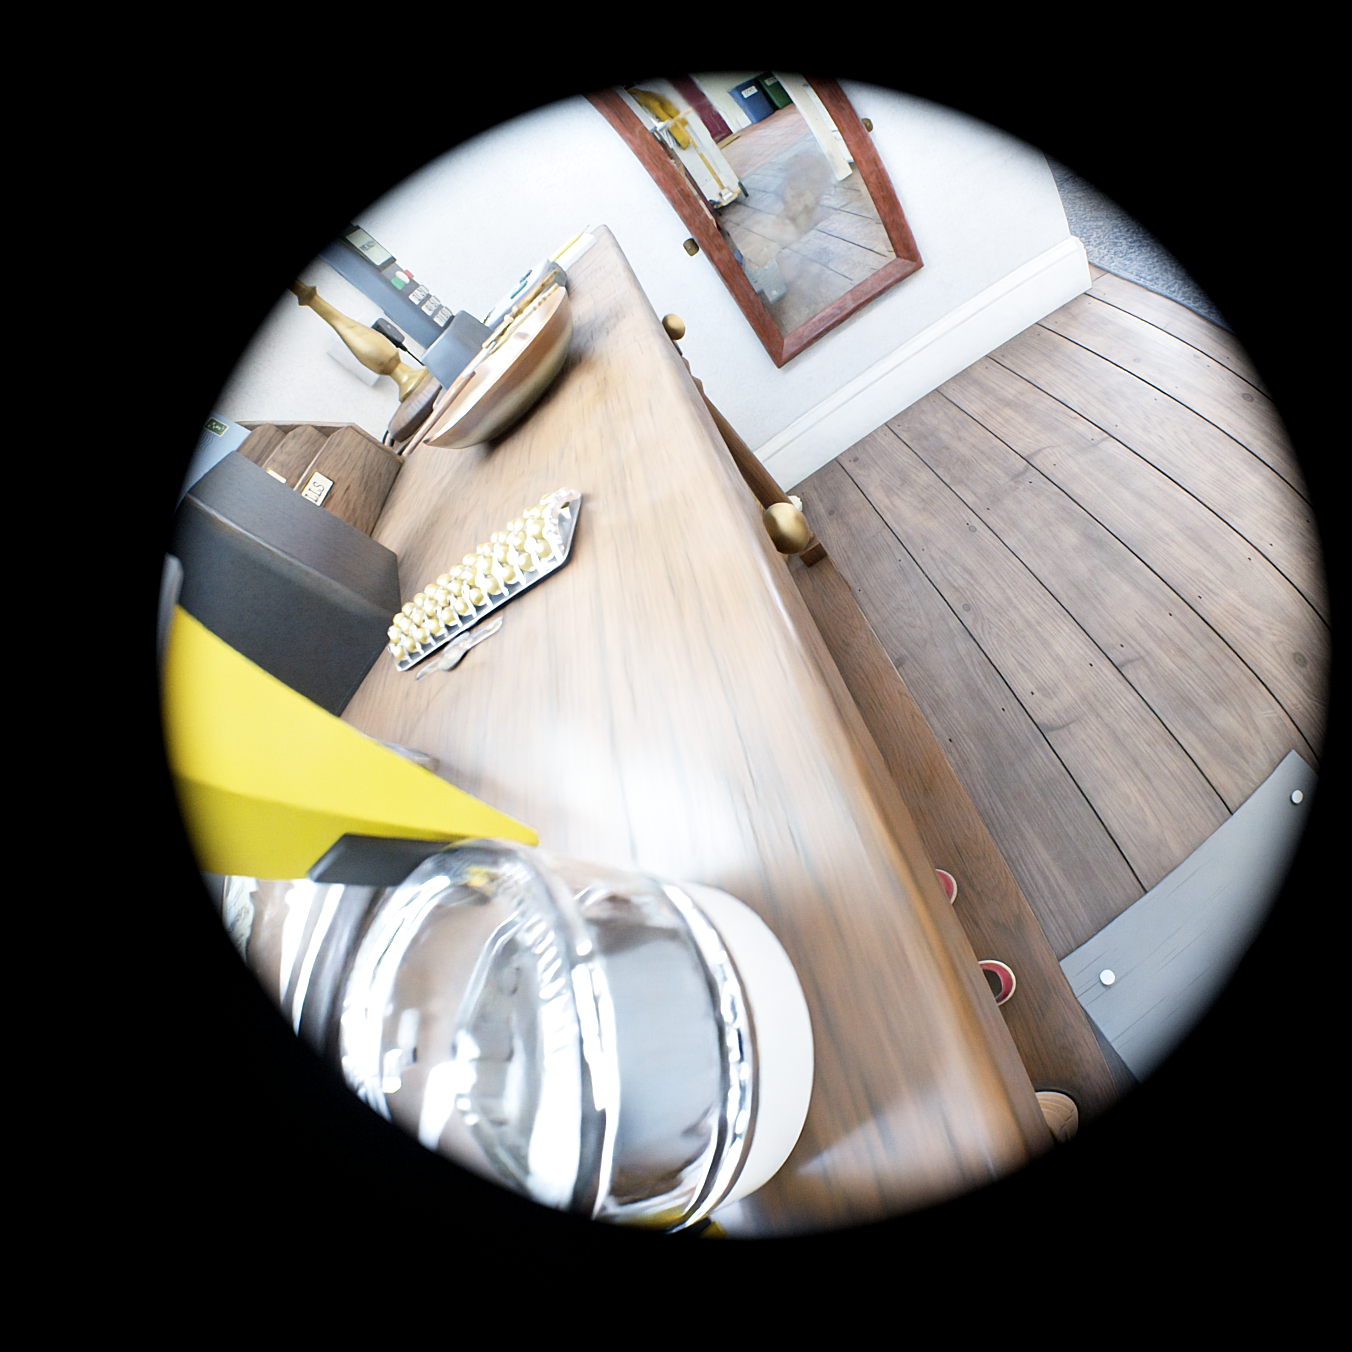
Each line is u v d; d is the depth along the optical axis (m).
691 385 0.211
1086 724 0.755
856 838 0.075
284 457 0.374
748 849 0.084
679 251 0.938
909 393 1.274
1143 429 0.908
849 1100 0.059
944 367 1.240
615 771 0.110
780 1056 0.057
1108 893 0.640
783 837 0.082
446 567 0.236
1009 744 0.806
